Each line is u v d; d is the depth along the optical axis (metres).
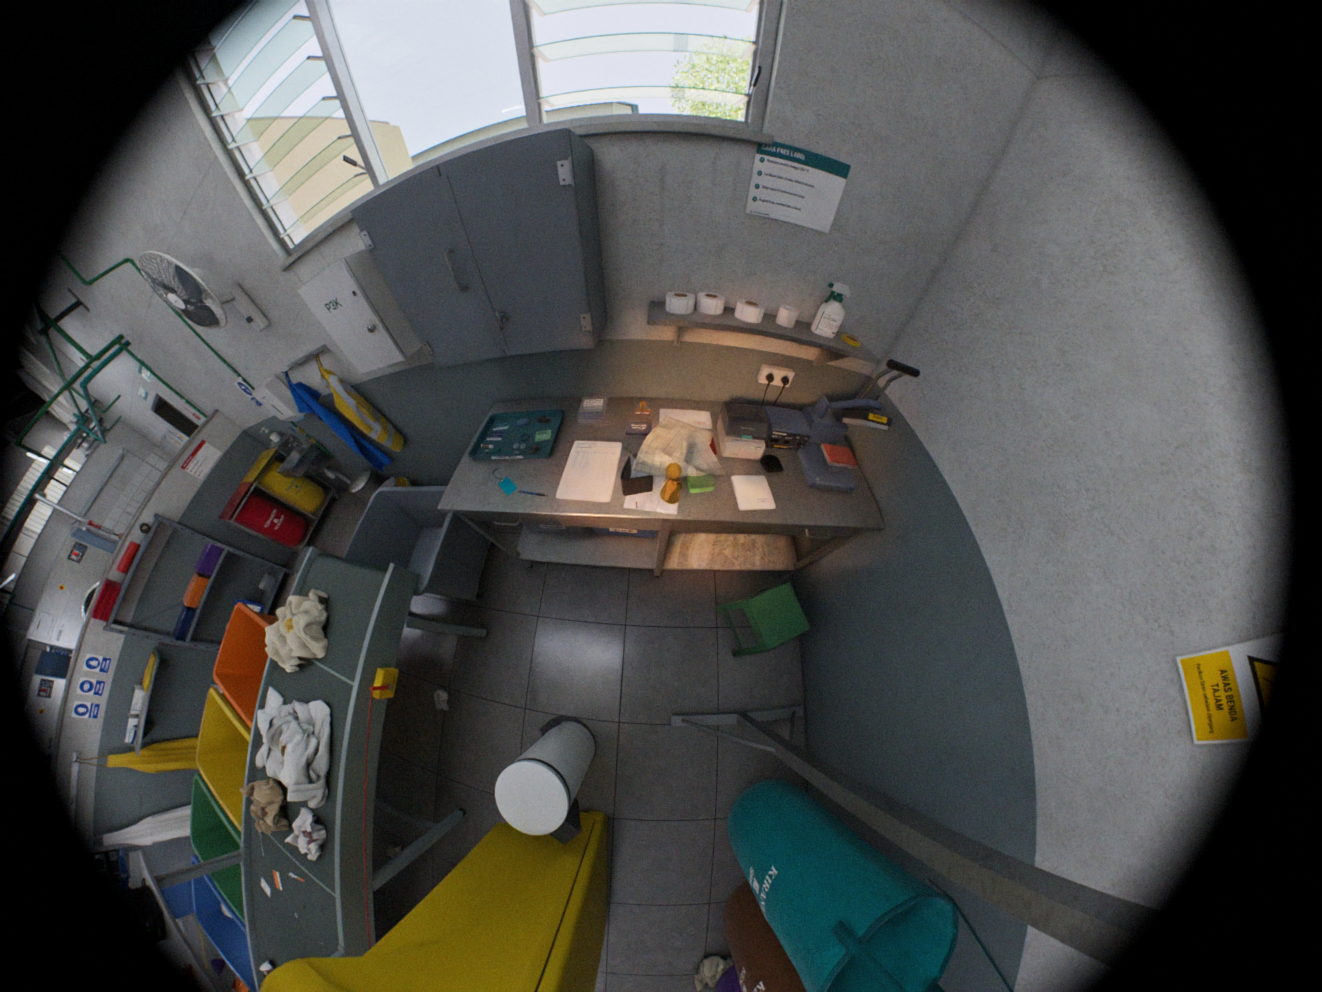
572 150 0.261
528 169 0.275
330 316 0.505
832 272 0.571
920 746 0.485
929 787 0.387
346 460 1.561
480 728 1.133
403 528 1.407
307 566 0.764
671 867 0.771
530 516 0.875
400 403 1.116
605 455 0.969
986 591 0.417
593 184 0.411
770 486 0.909
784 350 0.877
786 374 0.938
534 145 0.234
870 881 0.194
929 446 0.635
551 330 0.641
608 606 1.545
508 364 0.991
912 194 0.278
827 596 1.220
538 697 1.258
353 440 1.209
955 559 0.534
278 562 1.424
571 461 0.955
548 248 0.436
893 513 0.817
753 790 0.695
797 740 1.113
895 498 0.807
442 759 1.002
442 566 1.078
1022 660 0.275
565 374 1.058
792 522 0.833
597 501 0.868
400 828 0.709
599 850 0.685
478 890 0.361
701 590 1.597
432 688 1.215
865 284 0.569
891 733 0.620
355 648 0.631
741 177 0.388
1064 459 0.216
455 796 0.898
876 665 0.797
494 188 0.296
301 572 0.729
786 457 0.987
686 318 0.666
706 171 0.388
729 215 0.488
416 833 0.718
